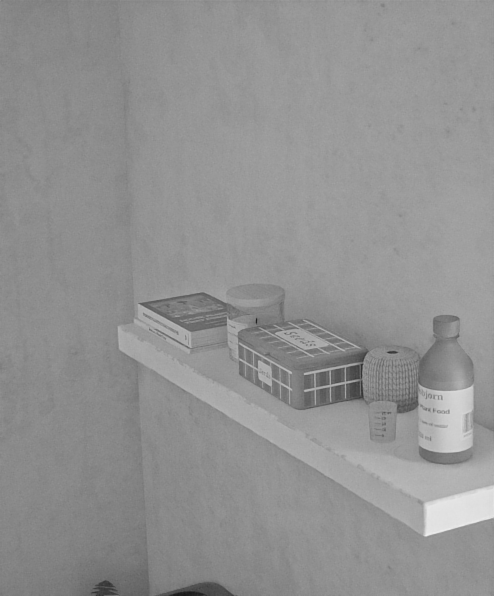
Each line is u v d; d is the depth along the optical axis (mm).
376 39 1949
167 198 2570
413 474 1734
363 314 2085
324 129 2095
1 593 2770
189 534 2716
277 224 2254
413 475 1731
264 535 2457
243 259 2366
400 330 2010
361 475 1762
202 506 2648
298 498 2335
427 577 2051
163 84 2512
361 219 2050
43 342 2695
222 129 2357
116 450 2817
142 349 2257
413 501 1673
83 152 2648
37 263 2654
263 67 2214
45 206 2637
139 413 2823
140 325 2315
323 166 2113
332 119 2073
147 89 2569
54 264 2670
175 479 2731
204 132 2411
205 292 2501
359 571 2208
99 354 2754
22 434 2716
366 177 2022
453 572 1994
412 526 1683
